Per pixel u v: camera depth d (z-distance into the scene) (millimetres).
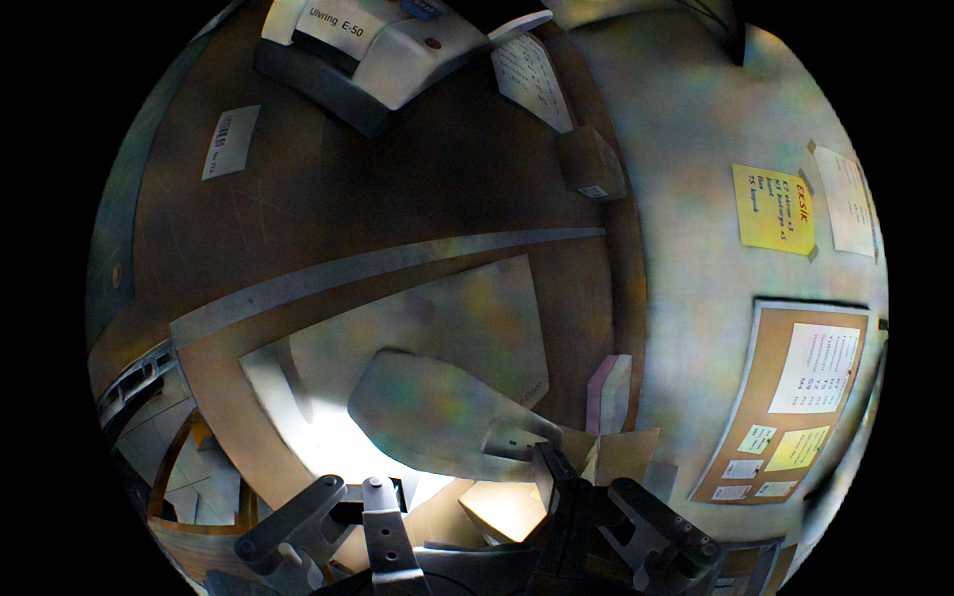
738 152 173
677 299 370
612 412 331
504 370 208
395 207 131
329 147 95
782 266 175
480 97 174
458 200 166
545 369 258
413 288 144
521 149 220
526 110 222
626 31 170
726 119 156
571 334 304
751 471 225
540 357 250
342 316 113
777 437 179
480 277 183
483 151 181
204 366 54
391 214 130
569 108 334
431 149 145
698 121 205
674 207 320
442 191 155
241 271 71
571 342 305
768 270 205
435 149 147
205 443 259
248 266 74
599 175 251
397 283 137
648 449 194
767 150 115
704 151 228
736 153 178
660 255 372
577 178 274
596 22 192
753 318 248
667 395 427
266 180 73
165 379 220
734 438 284
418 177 140
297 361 95
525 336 229
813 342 116
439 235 156
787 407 168
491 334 194
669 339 402
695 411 376
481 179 181
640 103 268
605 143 272
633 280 406
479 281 182
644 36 153
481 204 182
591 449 194
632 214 365
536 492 163
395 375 88
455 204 164
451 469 76
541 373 252
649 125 282
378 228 125
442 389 78
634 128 306
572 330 306
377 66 57
